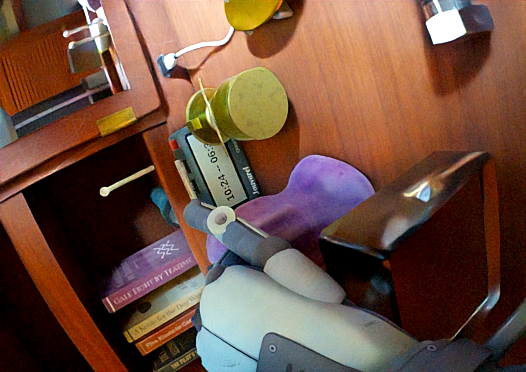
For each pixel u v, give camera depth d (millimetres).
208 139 309
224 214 159
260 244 145
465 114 165
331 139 268
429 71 172
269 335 115
